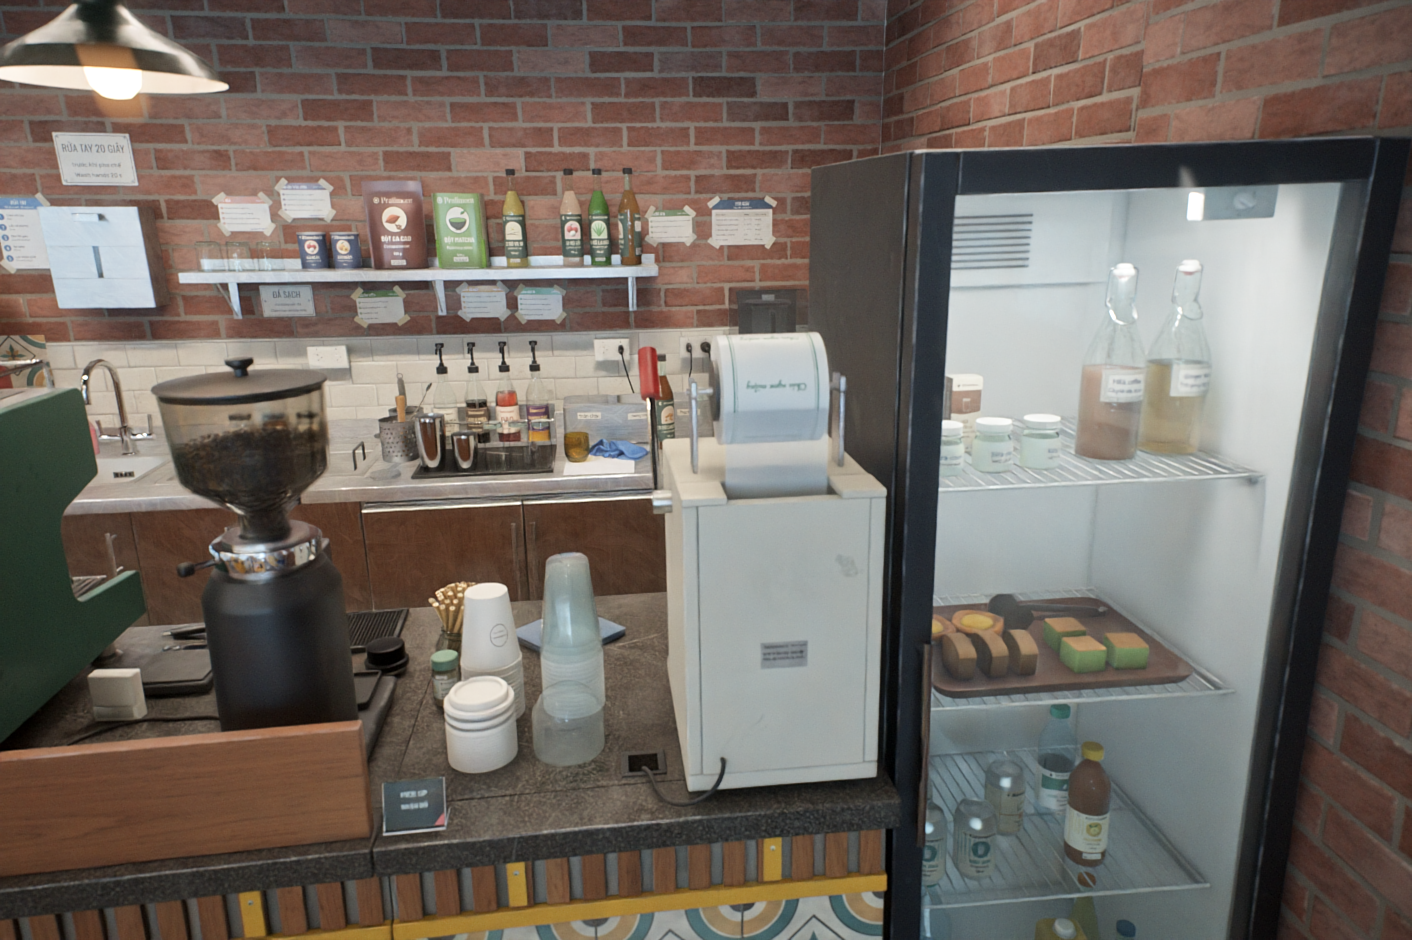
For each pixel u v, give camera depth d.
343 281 3.223
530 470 2.839
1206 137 1.591
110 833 1.145
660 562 2.881
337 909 1.243
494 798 1.257
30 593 1.386
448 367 3.335
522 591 2.854
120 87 1.260
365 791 1.170
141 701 1.483
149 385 3.242
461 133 3.144
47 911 1.137
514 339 3.336
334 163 3.125
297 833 1.173
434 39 3.064
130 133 3.043
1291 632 1.350
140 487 2.771
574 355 3.375
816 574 1.171
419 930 1.263
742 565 1.157
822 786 1.268
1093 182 1.148
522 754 1.354
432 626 1.772
